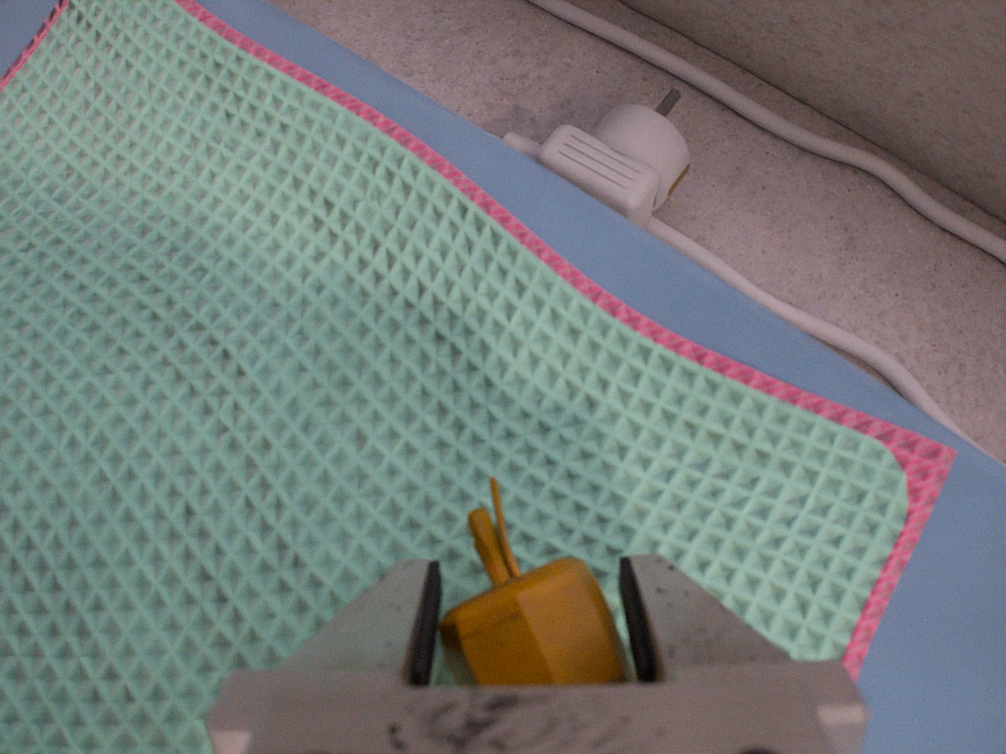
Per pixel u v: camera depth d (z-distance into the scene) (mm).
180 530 164
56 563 162
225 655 155
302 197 191
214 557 162
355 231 187
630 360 173
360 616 124
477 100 292
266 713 79
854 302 259
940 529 159
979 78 231
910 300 259
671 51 298
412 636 120
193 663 154
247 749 75
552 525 162
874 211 271
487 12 308
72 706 152
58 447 171
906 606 154
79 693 153
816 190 275
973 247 265
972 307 257
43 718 151
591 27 297
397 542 161
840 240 267
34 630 157
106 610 158
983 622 152
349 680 102
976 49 224
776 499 161
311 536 163
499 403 171
